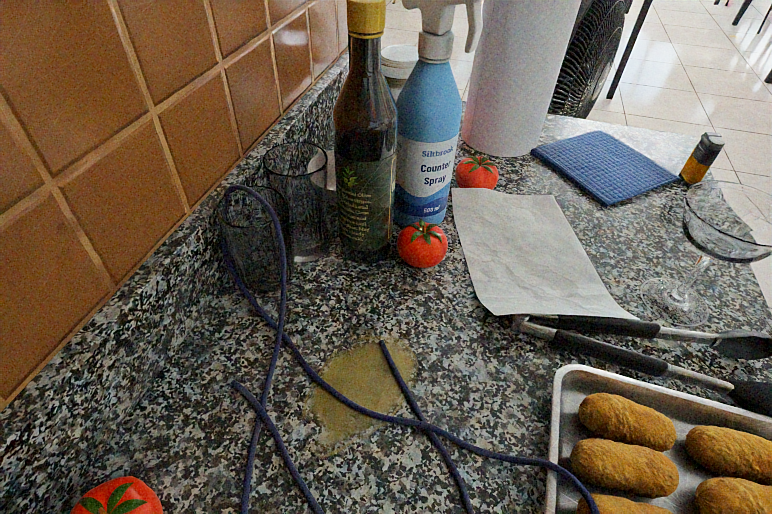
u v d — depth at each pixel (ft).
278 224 1.355
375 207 1.495
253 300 1.511
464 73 10.726
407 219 1.803
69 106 0.948
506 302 1.516
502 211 1.938
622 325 1.428
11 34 0.809
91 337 1.084
